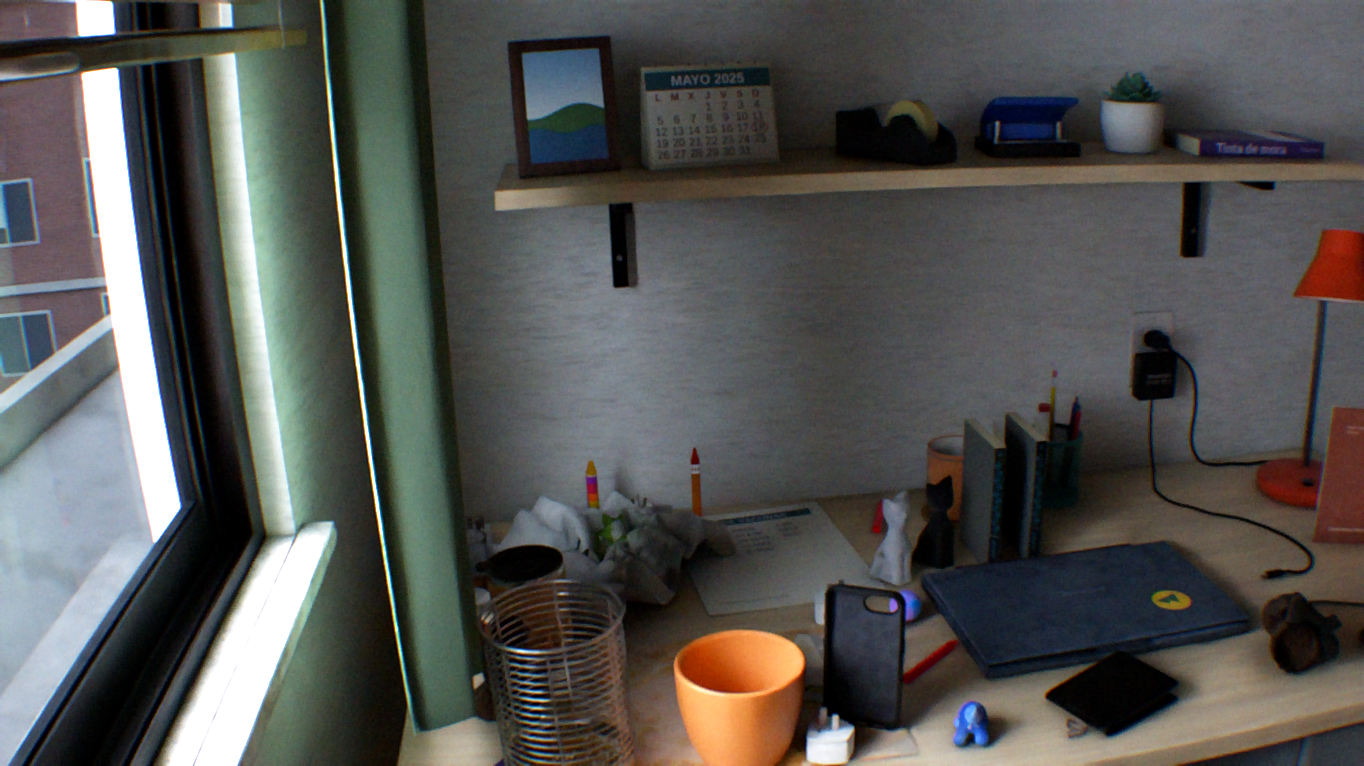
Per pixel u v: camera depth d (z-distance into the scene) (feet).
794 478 5.485
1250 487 5.233
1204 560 4.567
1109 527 4.946
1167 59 5.063
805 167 4.403
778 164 4.513
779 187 4.228
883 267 5.230
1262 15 5.036
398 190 2.793
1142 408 5.558
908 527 5.086
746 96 4.543
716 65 4.525
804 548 4.938
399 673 5.345
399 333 2.887
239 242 3.380
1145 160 4.448
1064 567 4.444
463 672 3.228
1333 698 3.493
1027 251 5.270
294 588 3.295
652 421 5.339
